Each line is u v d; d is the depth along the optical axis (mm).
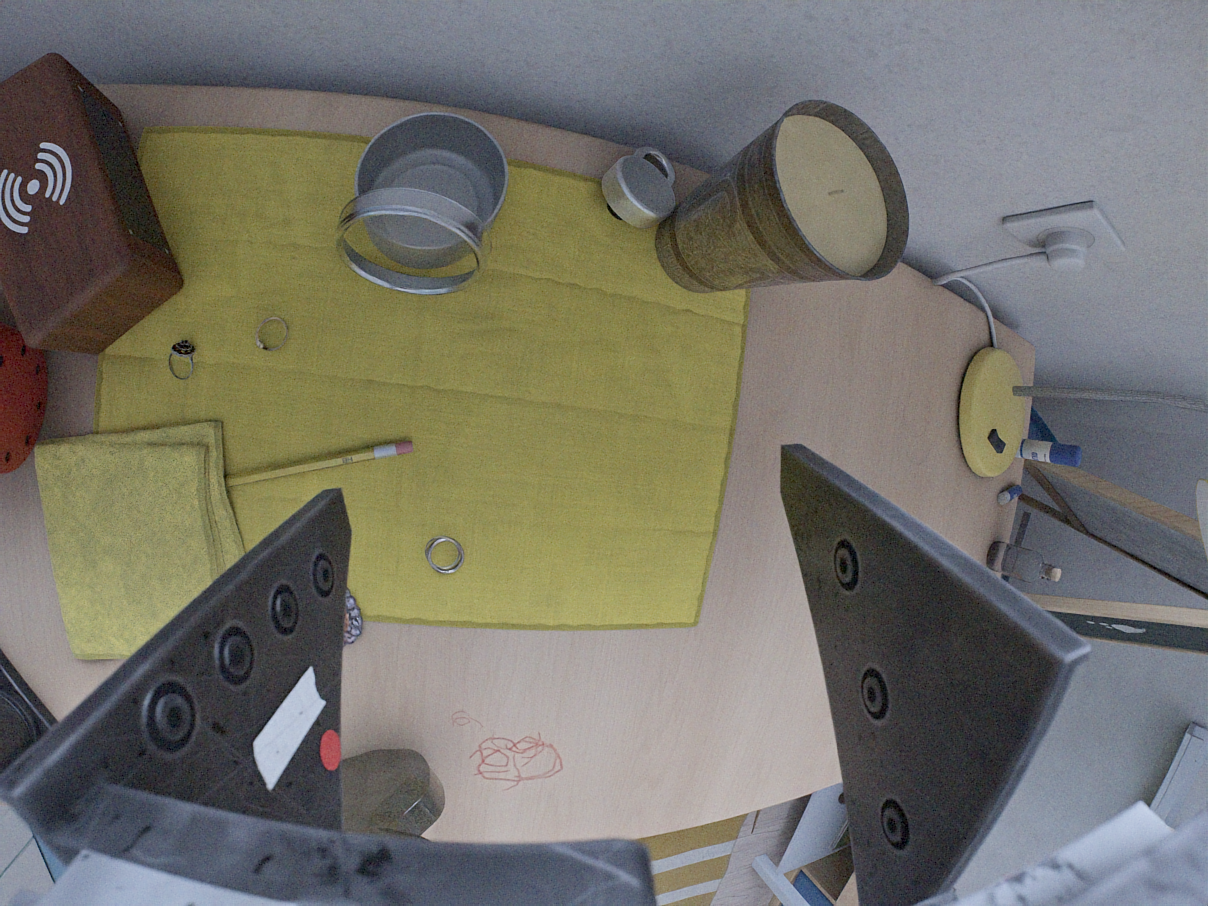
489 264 292
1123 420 894
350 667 294
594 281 315
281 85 262
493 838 346
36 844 418
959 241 375
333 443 276
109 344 210
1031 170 231
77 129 140
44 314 149
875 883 55
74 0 136
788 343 370
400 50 238
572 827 369
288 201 245
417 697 312
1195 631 436
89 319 173
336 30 211
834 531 77
